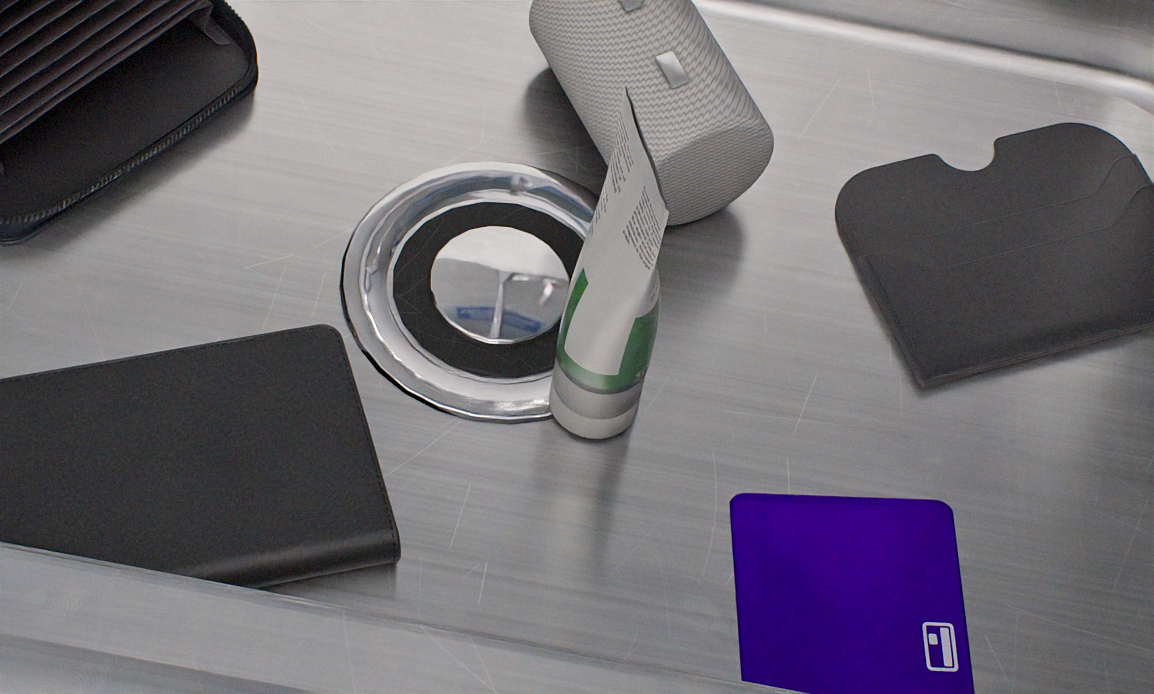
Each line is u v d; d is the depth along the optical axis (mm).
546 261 823
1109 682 768
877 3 882
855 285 834
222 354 779
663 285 826
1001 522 793
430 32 871
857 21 888
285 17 868
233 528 749
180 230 818
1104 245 847
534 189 839
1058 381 823
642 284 725
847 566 778
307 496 757
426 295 814
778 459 797
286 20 867
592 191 843
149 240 815
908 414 810
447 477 781
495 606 760
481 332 806
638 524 779
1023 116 878
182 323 800
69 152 827
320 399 775
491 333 806
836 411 808
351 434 769
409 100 855
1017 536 791
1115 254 846
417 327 808
